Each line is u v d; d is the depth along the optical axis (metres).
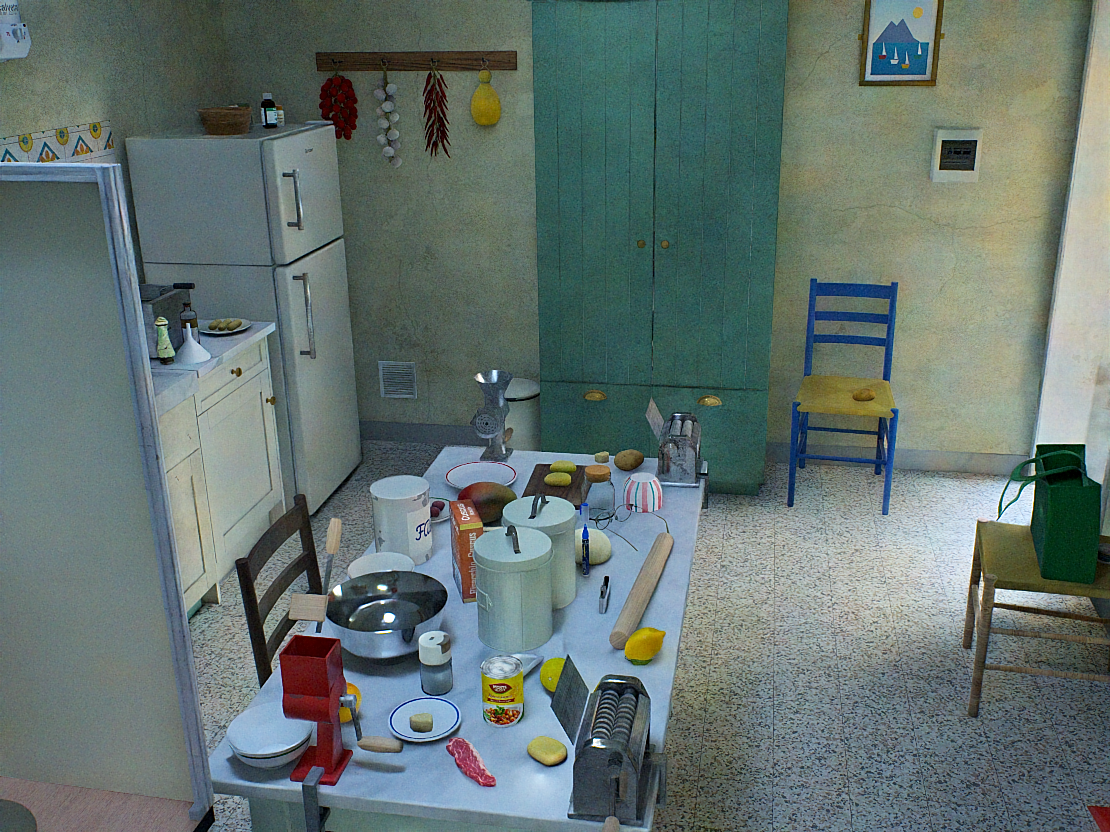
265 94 4.383
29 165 1.414
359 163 4.994
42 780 1.805
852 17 4.422
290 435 4.445
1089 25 4.280
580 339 4.602
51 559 1.646
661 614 2.303
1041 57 4.348
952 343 4.786
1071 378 4.647
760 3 4.041
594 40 4.189
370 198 5.040
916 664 3.526
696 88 4.181
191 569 3.729
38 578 1.664
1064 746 3.126
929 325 4.778
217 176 4.117
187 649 1.644
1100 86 4.255
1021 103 4.417
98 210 1.436
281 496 4.427
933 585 4.005
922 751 3.114
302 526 2.683
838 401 4.523
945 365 4.824
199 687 3.462
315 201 4.419
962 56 4.398
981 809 2.886
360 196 5.046
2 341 1.534
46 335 1.516
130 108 4.222
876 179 4.614
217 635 3.751
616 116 4.270
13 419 1.575
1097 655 3.560
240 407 4.057
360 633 2.039
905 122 4.519
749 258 4.361
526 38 4.678
